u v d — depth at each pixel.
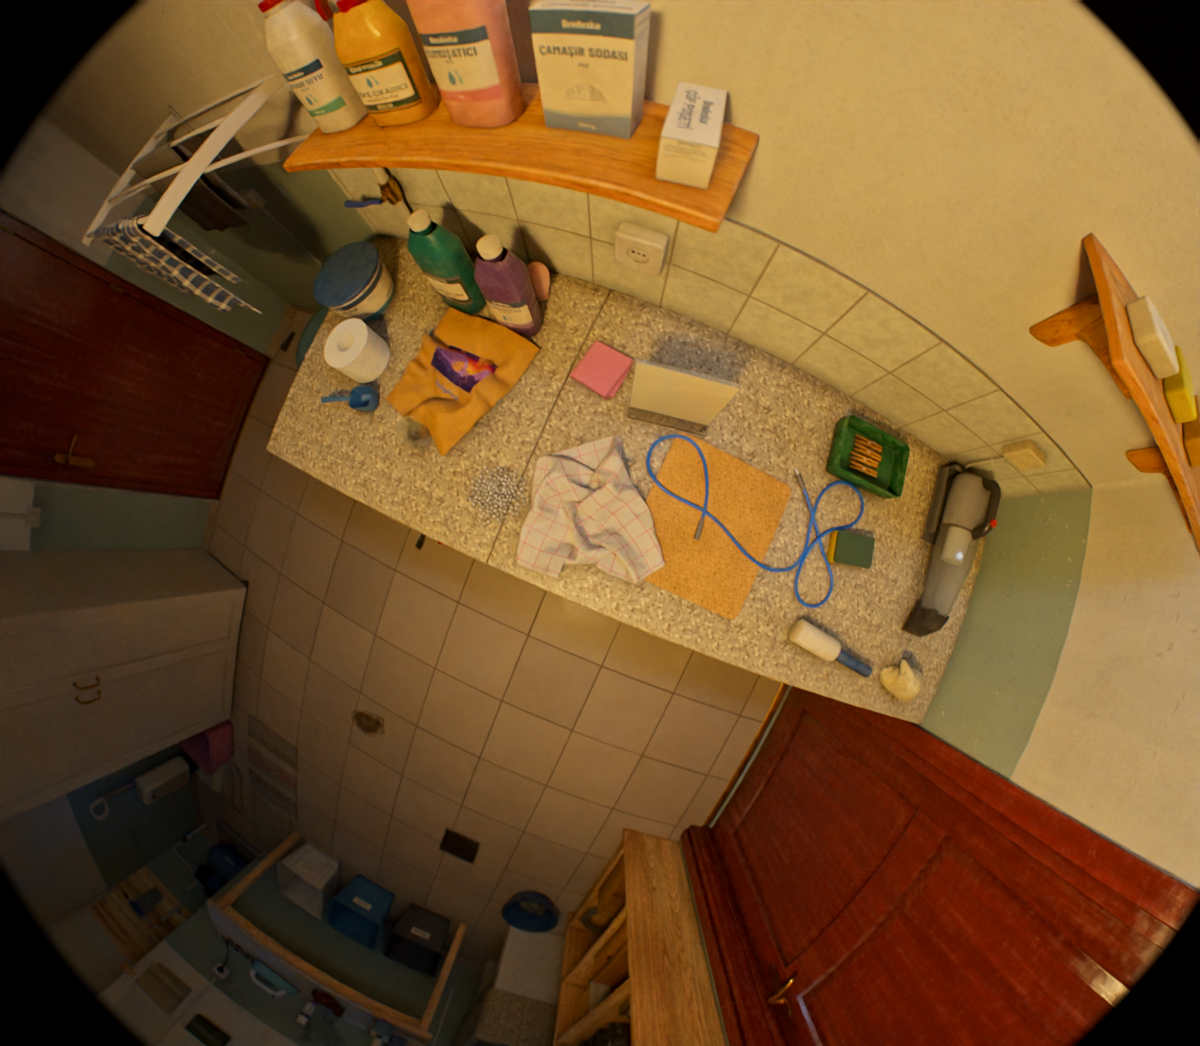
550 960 1.333
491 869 1.582
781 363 0.755
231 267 1.131
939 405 0.596
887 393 0.664
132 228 0.190
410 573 1.639
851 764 1.025
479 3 0.139
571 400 0.753
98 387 0.701
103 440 0.805
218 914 0.700
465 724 1.615
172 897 0.788
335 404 0.755
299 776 1.598
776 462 0.748
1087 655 0.369
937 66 0.116
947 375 0.511
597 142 0.298
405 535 1.645
